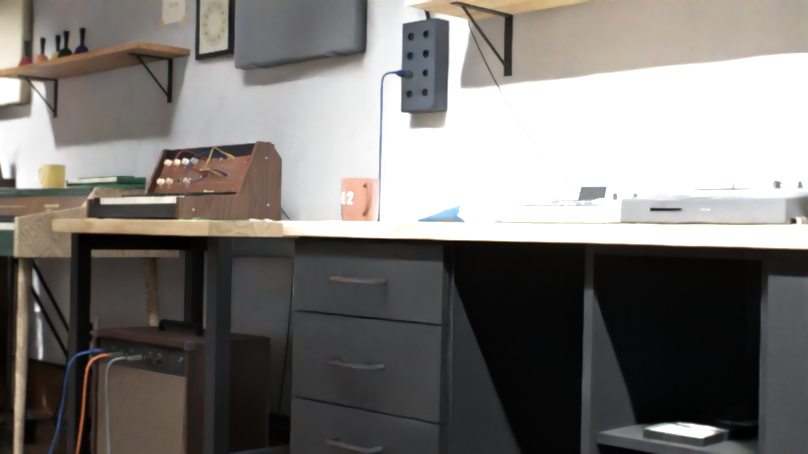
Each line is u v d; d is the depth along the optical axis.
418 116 2.926
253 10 3.367
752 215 1.712
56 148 4.357
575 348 2.353
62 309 4.295
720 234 1.640
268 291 3.369
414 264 2.131
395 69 2.992
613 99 2.487
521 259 2.224
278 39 3.276
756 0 2.242
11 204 3.772
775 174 2.206
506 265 2.192
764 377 1.633
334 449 2.286
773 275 1.605
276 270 3.343
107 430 2.886
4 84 4.588
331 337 2.299
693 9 2.345
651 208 1.847
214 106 3.592
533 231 1.893
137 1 3.946
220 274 2.712
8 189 3.850
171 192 3.320
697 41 2.337
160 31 3.833
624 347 1.924
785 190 1.782
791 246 1.560
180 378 2.849
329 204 3.175
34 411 4.396
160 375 2.911
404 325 2.147
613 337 1.901
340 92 3.151
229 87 3.535
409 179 2.945
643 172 2.427
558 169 2.593
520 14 2.684
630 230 1.753
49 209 3.546
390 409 2.170
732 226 1.627
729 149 2.279
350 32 3.050
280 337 3.323
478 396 2.137
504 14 2.682
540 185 2.630
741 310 2.211
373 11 3.059
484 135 2.759
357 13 3.047
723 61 2.293
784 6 2.198
